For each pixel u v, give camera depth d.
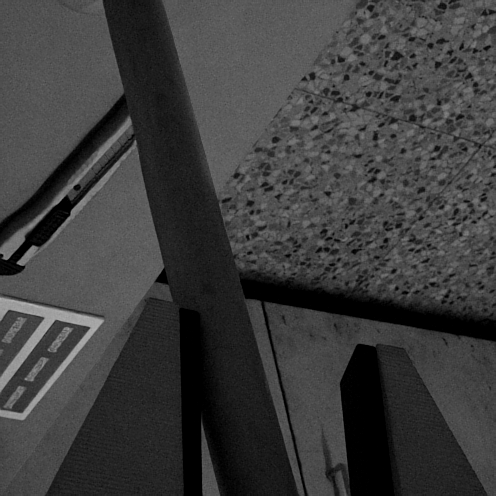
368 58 1.820
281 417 1.974
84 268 0.660
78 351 0.713
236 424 0.108
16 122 0.566
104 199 0.622
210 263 0.118
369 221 2.125
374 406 0.113
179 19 0.542
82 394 1.787
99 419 0.101
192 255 0.119
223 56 0.566
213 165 0.622
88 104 0.569
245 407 0.109
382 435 0.111
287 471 0.107
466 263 2.294
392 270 2.255
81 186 0.600
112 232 0.643
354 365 0.117
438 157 2.036
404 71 1.859
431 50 1.837
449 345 2.293
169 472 0.100
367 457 0.110
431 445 0.111
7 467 0.800
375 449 0.110
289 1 0.549
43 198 0.606
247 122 0.603
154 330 0.110
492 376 2.315
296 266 2.176
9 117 0.563
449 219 2.176
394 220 2.140
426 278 2.301
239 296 0.117
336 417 2.040
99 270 0.665
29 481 1.662
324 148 1.953
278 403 1.986
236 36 0.558
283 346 2.058
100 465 0.098
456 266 2.294
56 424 1.735
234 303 0.116
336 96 1.867
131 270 0.671
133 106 0.132
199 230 0.120
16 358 0.704
